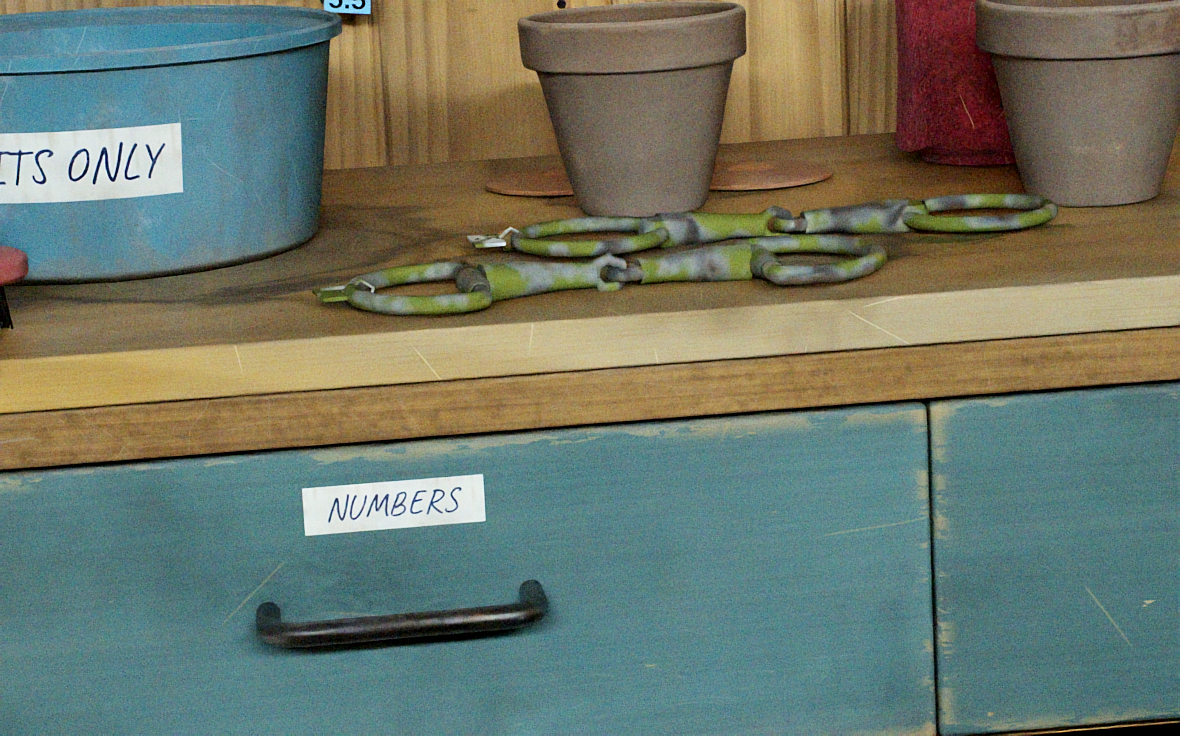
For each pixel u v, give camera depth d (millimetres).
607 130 1423
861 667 1250
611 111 1418
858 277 1244
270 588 1209
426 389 1198
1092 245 1311
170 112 1321
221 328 1219
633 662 1236
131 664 1208
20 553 1193
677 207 1442
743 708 1247
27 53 1515
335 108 1672
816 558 1238
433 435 1203
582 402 1208
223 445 1192
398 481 1207
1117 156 1398
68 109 1308
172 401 1190
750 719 1248
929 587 1247
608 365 1208
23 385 1178
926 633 1251
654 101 1415
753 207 1465
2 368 1175
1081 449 1244
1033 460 1242
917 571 1245
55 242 1328
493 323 1201
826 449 1229
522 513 1217
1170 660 1268
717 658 1241
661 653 1237
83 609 1201
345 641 1179
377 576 1214
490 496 1214
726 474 1225
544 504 1218
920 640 1251
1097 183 1404
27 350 1193
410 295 1273
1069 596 1256
